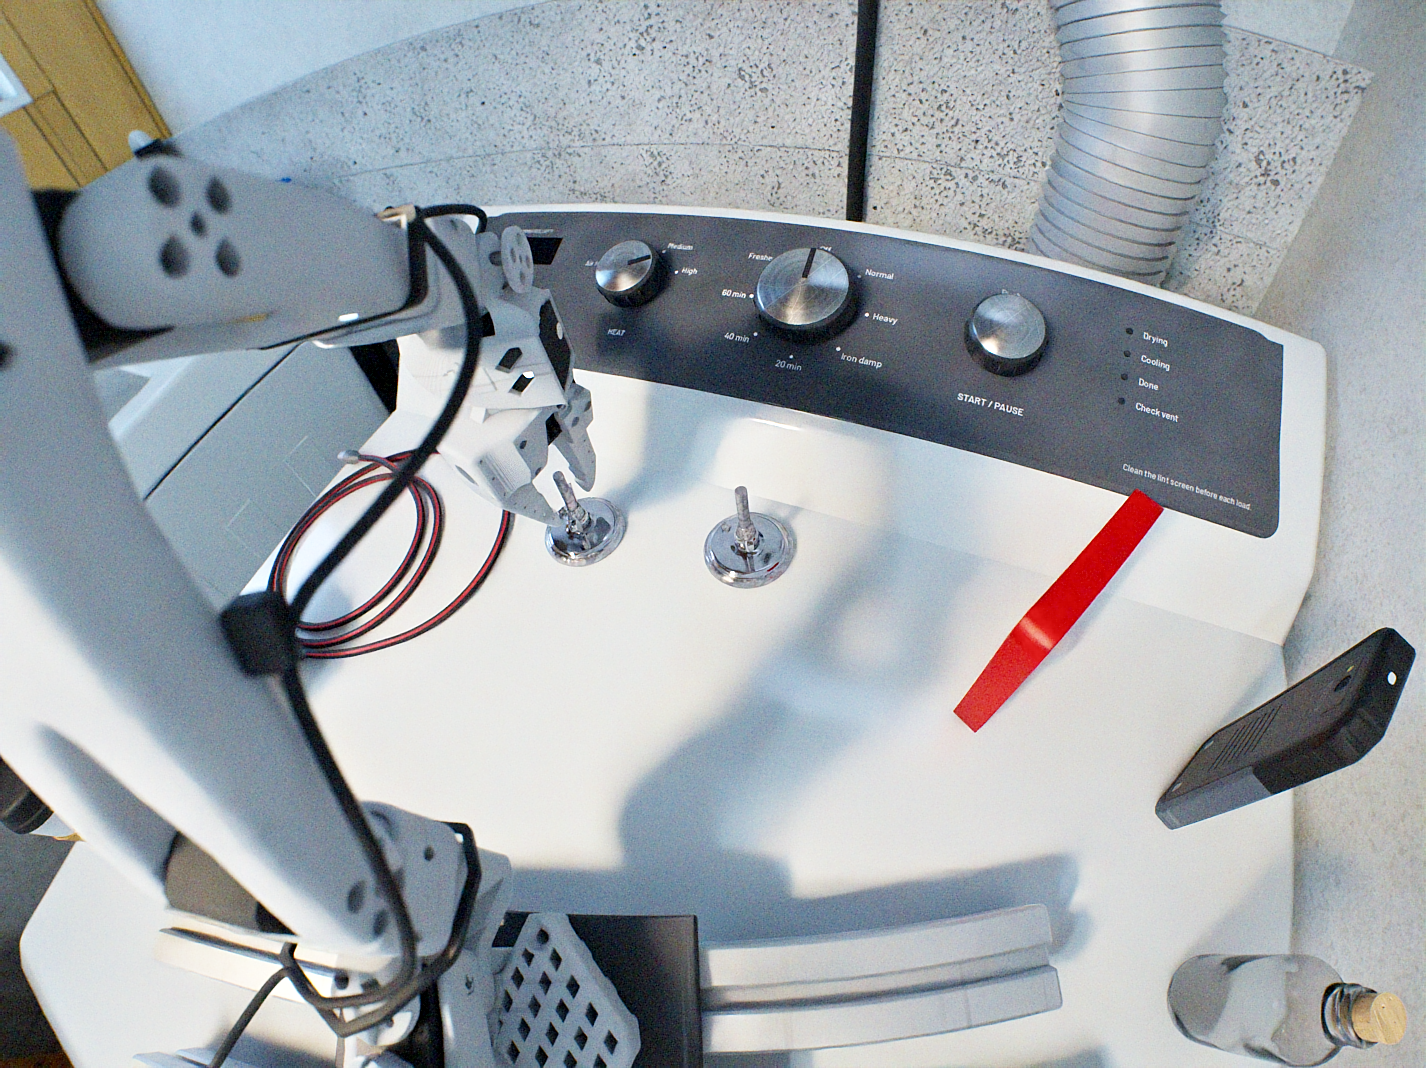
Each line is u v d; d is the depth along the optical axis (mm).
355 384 720
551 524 307
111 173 624
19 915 639
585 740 269
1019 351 284
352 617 313
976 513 311
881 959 172
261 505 623
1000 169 389
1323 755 128
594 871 232
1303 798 218
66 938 190
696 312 359
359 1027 96
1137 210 285
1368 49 210
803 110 408
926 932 176
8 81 439
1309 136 258
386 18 483
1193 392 278
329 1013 98
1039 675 271
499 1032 145
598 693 283
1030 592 299
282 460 639
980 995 161
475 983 135
